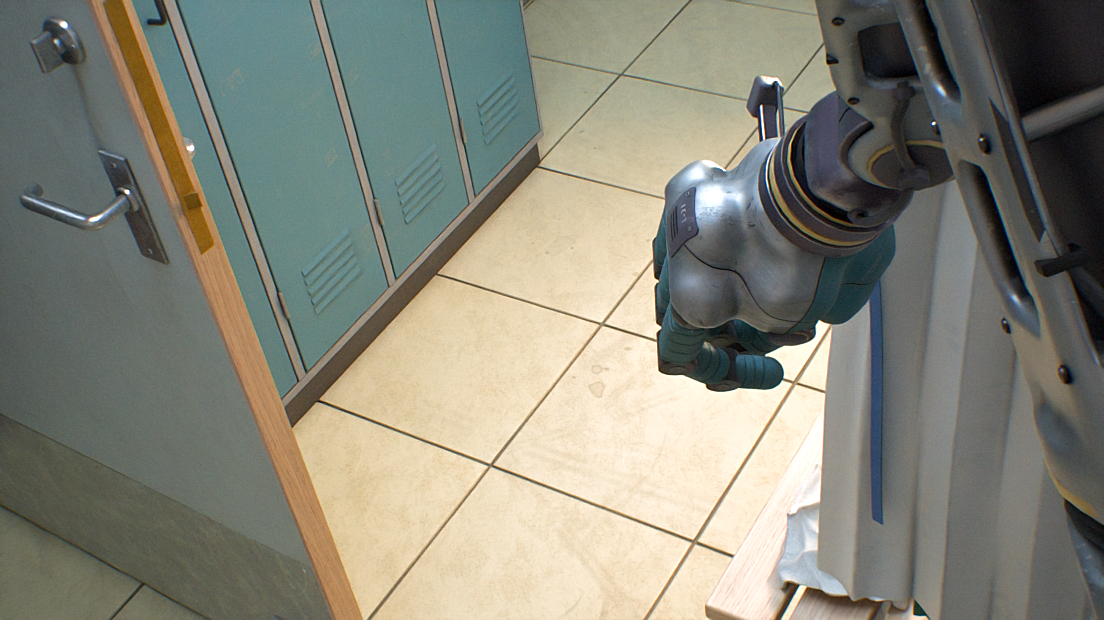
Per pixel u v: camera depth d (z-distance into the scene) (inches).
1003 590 52.04
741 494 93.74
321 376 105.95
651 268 112.79
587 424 100.64
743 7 141.79
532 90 119.75
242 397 66.62
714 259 33.61
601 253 115.12
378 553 94.24
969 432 46.71
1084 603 50.07
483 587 90.85
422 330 110.92
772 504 70.67
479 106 112.95
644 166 123.47
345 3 95.12
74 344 74.34
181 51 83.33
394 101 103.03
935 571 52.66
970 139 14.52
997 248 16.21
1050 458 15.54
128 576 95.77
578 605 88.74
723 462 96.14
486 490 97.17
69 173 61.84
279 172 94.00
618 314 109.14
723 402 100.43
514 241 117.94
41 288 72.00
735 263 33.73
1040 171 14.59
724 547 90.59
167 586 92.07
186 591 90.47
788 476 71.91
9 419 88.43
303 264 98.98
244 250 93.09
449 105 109.49
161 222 59.89
